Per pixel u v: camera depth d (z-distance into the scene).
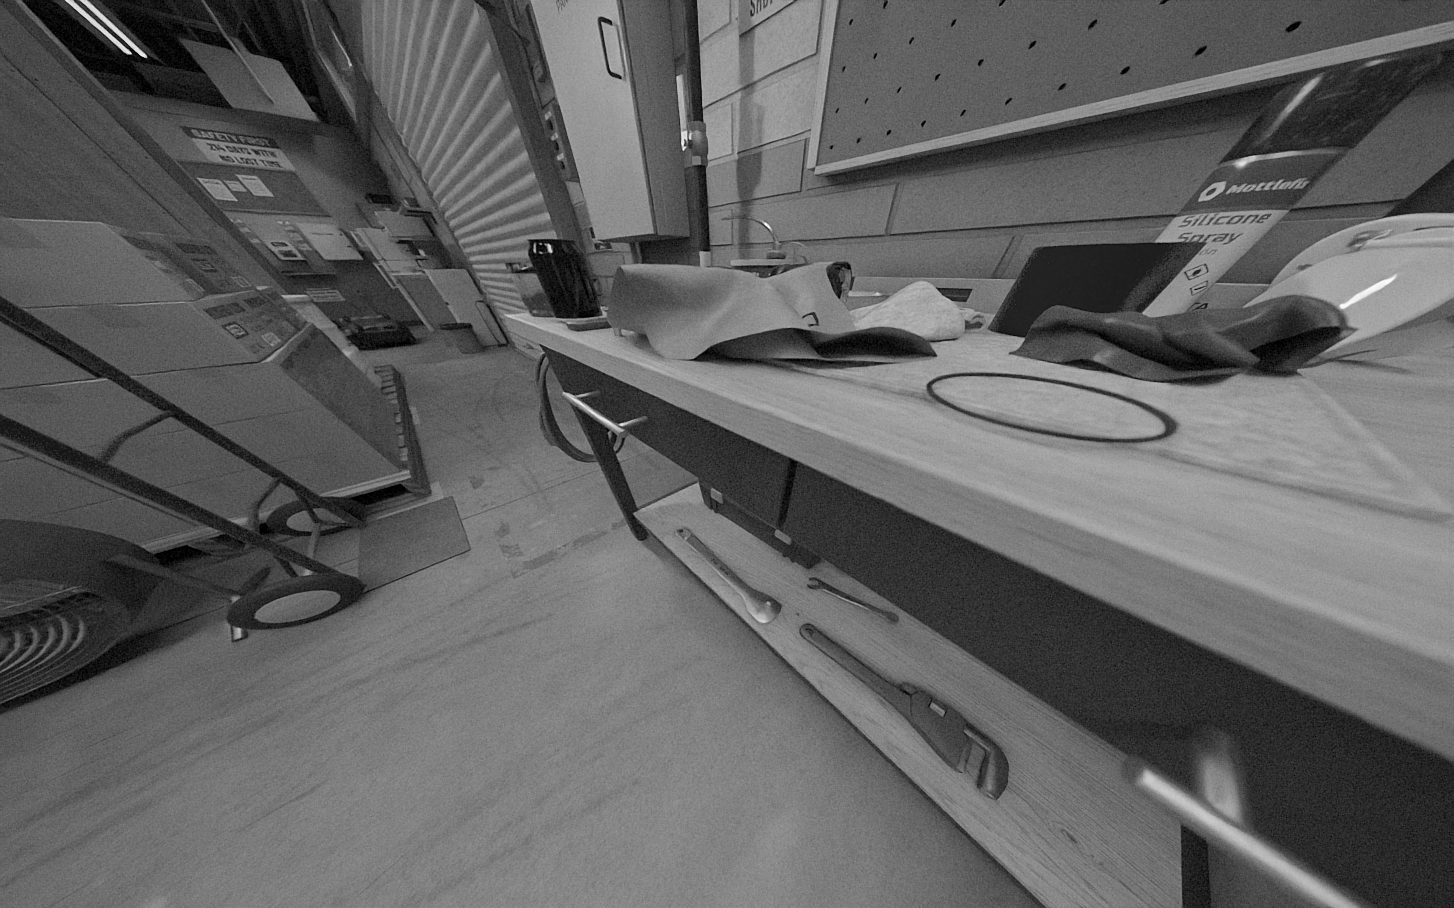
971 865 0.482
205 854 0.496
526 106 1.030
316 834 0.513
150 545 0.901
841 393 0.192
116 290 0.700
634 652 0.751
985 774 0.439
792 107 0.564
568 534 1.083
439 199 2.442
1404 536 0.090
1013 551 0.115
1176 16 0.296
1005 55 0.371
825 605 0.679
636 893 0.463
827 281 0.313
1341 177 0.294
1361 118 0.220
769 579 0.736
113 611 0.850
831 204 0.602
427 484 1.312
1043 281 0.303
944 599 0.179
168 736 0.622
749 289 0.238
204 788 0.559
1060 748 0.476
